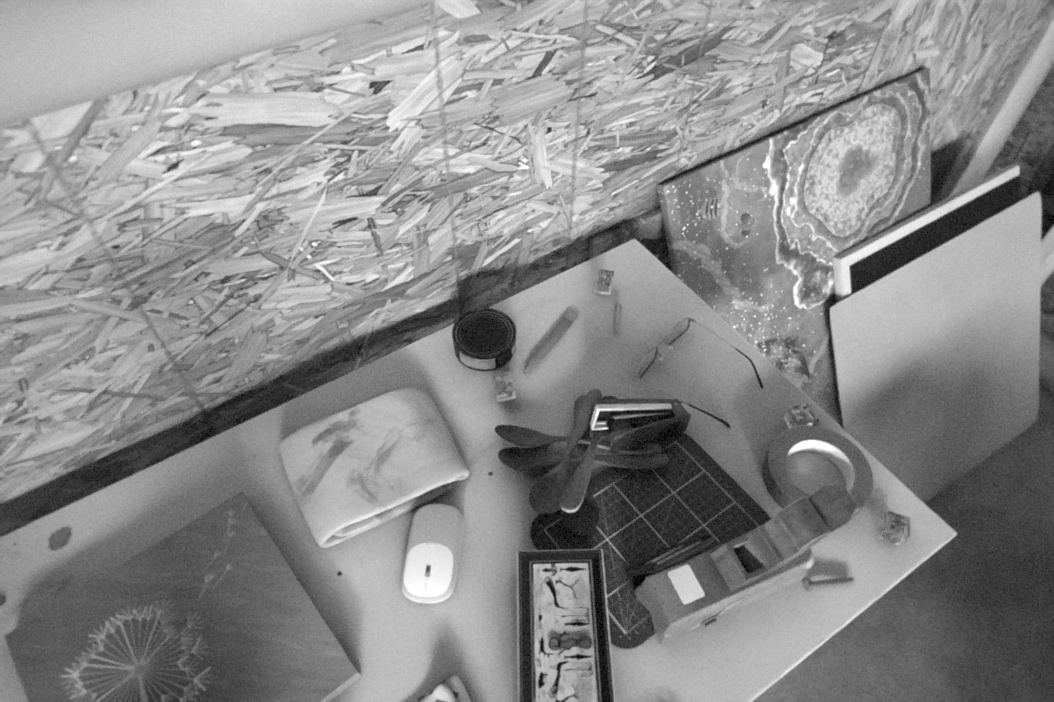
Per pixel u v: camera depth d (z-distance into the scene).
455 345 0.939
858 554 0.798
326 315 0.935
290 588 0.750
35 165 0.620
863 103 1.302
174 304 0.793
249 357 0.909
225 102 0.675
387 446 0.852
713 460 0.866
